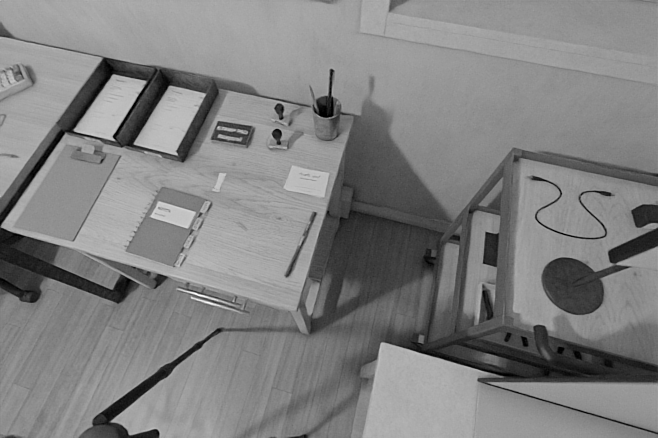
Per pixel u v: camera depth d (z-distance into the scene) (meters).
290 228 0.853
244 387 1.380
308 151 0.944
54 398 1.376
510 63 0.816
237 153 0.946
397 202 1.522
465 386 0.686
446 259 1.415
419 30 0.796
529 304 0.749
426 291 1.523
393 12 0.780
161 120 0.992
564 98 0.858
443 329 1.304
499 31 0.750
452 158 1.168
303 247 0.832
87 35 1.122
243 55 1.018
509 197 0.827
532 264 0.785
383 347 0.718
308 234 0.845
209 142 0.962
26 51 1.121
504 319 0.708
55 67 1.090
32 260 1.056
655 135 0.880
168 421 1.336
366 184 1.461
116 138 0.928
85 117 0.999
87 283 1.300
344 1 0.793
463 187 1.295
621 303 0.746
